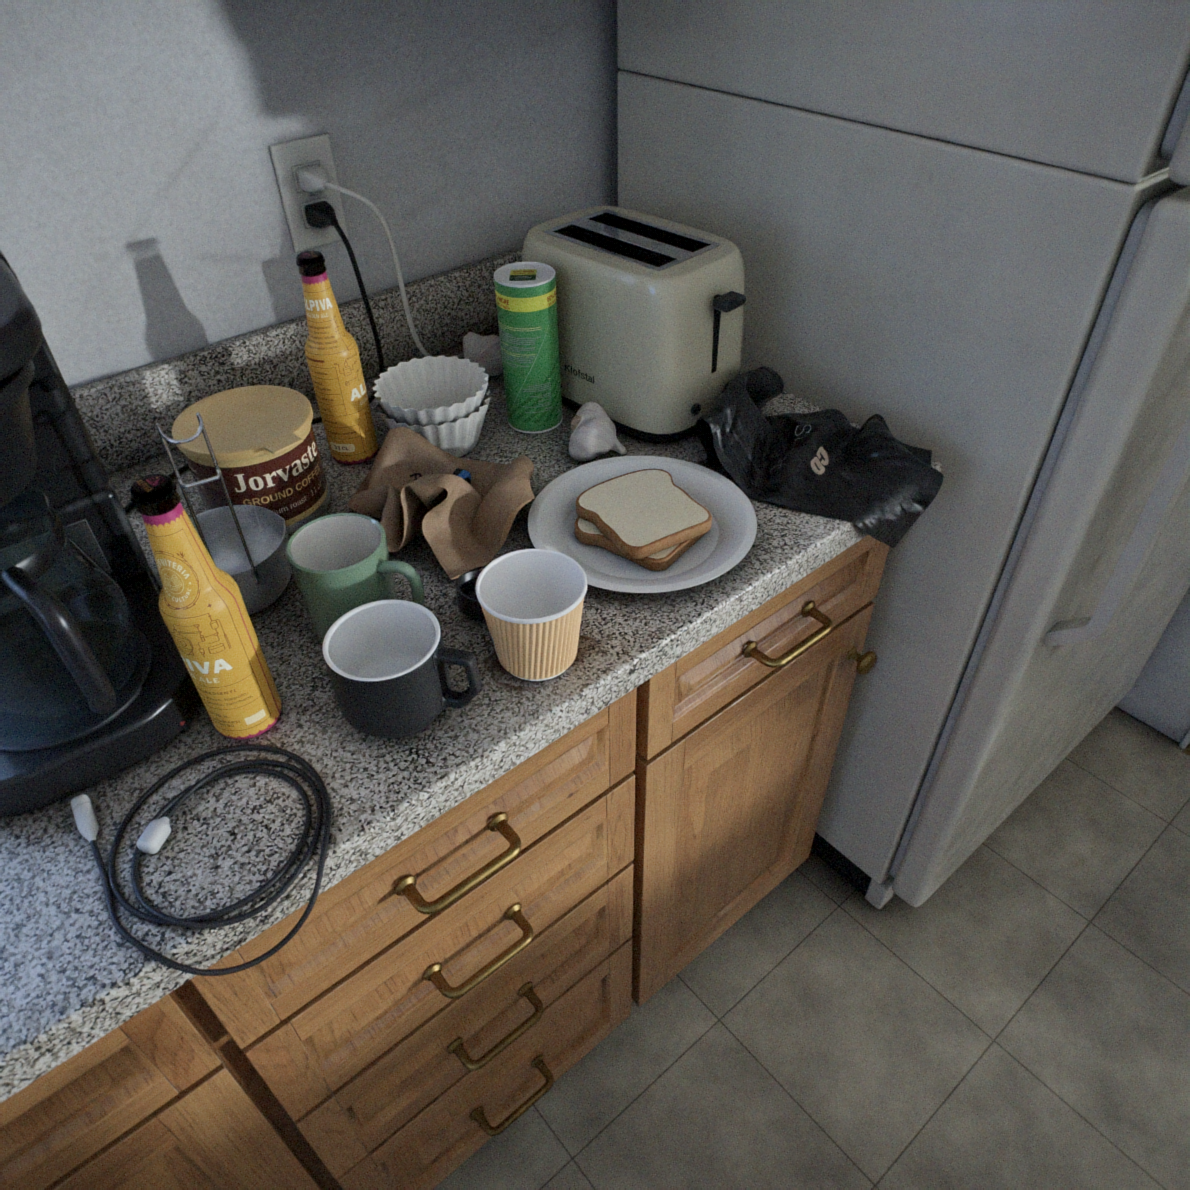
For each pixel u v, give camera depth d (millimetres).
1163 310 767
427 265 1140
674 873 1123
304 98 942
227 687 654
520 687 731
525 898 894
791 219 1027
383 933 754
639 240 969
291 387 1080
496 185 1146
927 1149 1265
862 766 1380
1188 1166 1239
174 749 690
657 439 1000
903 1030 1391
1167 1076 1329
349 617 689
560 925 979
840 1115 1302
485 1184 1246
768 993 1441
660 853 1060
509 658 718
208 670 640
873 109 890
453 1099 1031
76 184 848
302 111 948
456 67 1033
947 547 1064
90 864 614
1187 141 699
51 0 767
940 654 1149
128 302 931
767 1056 1367
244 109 910
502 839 805
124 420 970
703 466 973
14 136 798
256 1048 717
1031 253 833
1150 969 1453
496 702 720
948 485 1023
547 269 951
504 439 1026
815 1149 1269
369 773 669
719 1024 1405
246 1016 686
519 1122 1305
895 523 920
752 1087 1334
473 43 1031
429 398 1035
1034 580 990
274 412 874
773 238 1059
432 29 992
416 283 1126
